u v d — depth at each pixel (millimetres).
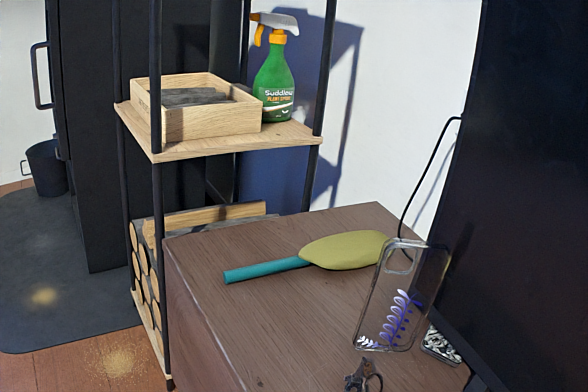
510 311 362
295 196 1183
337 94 884
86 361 1125
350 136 890
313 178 813
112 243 1352
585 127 227
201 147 684
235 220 922
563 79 230
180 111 666
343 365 506
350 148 903
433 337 529
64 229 1591
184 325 686
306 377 492
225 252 669
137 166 1218
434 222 444
